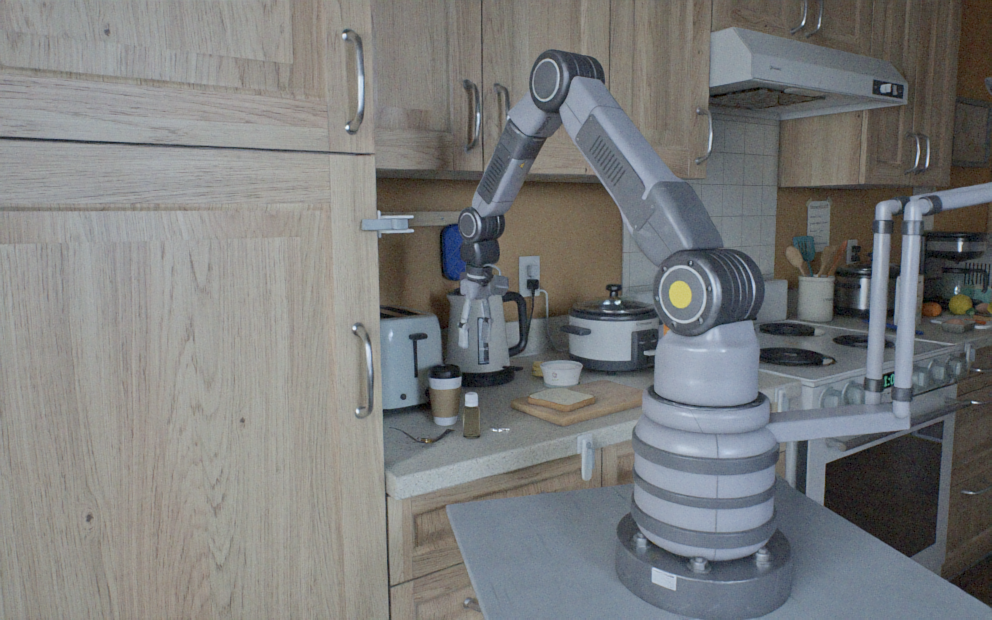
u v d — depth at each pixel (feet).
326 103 3.154
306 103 3.102
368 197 3.311
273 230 3.082
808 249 8.523
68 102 2.596
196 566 3.019
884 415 2.651
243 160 2.972
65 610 2.747
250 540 3.144
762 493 2.443
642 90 5.463
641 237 2.656
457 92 4.517
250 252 3.027
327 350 3.292
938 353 6.411
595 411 4.373
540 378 5.434
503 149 3.350
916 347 6.611
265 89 3.020
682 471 2.412
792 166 8.087
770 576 2.404
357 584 3.467
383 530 3.523
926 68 7.916
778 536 2.680
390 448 3.843
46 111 2.560
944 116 8.273
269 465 3.162
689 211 2.587
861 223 9.442
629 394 4.756
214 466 3.023
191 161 2.856
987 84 2.980
